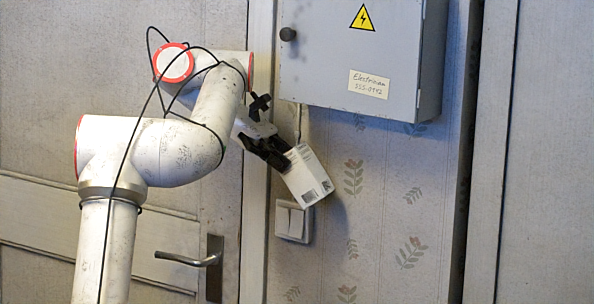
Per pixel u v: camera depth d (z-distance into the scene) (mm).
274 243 2971
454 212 2725
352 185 2838
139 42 3078
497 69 2639
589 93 2560
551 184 2635
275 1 2845
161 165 2341
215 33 2947
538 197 2655
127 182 2332
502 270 2726
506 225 2702
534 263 2686
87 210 2335
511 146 2664
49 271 3363
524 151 2652
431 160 2729
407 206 2778
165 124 2362
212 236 3052
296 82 2733
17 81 3297
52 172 3294
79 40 3170
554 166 2625
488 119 2670
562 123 2599
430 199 2747
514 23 2603
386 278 2838
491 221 2709
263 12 2855
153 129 2353
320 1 2668
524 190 2668
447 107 2688
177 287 3147
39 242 3344
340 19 2652
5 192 3372
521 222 2684
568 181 2616
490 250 2723
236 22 2913
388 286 2839
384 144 2779
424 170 2742
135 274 3200
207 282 3085
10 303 3456
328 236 2893
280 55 2741
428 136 2722
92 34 3146
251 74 2739
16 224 3373
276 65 2879
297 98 2739
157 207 3133
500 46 2627
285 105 2887
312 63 2705
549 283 2678
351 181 2837
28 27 3245
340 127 2826
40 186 3306
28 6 3232
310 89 2719
